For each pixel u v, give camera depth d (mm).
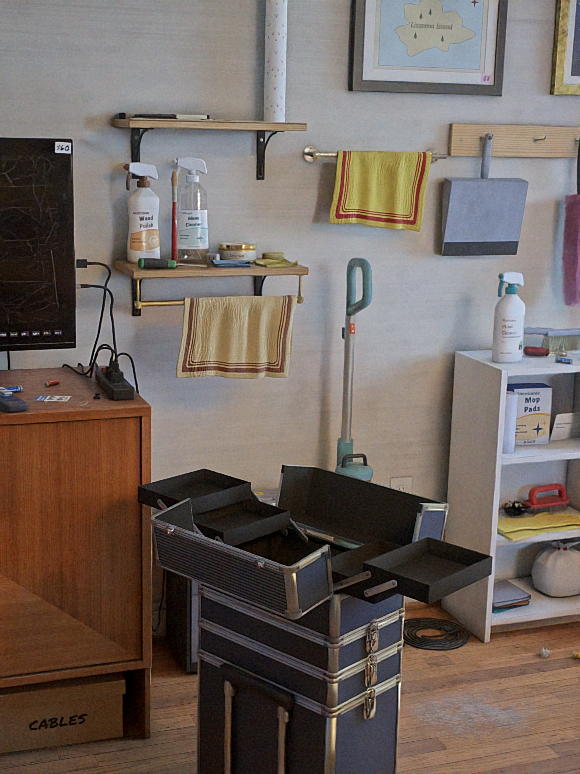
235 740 2430
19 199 2729
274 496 3236
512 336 3261
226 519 2555
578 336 3503
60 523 2611
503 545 3635
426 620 3494
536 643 3369
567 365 3269
